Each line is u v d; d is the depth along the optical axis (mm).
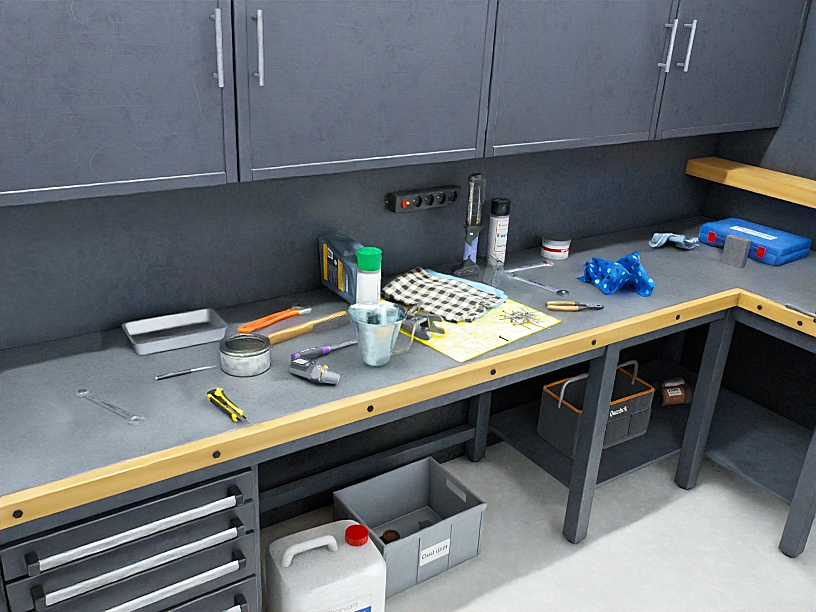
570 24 2241
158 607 1726
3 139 1523
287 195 2220
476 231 2508
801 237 2942
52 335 1984
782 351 3222
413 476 2686
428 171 2476
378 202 2409
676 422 3105
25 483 1446
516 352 2066
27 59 1497
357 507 2577
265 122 1819
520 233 2816
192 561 1733
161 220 2036
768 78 2883
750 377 3371
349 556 2055
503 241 2631
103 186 1659
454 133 2146
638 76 2482
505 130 2247
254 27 1723
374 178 2369
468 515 2451
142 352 1929
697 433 2861
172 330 2071
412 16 1938
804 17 2864
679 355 3631
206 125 1741
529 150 2324
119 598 1657
